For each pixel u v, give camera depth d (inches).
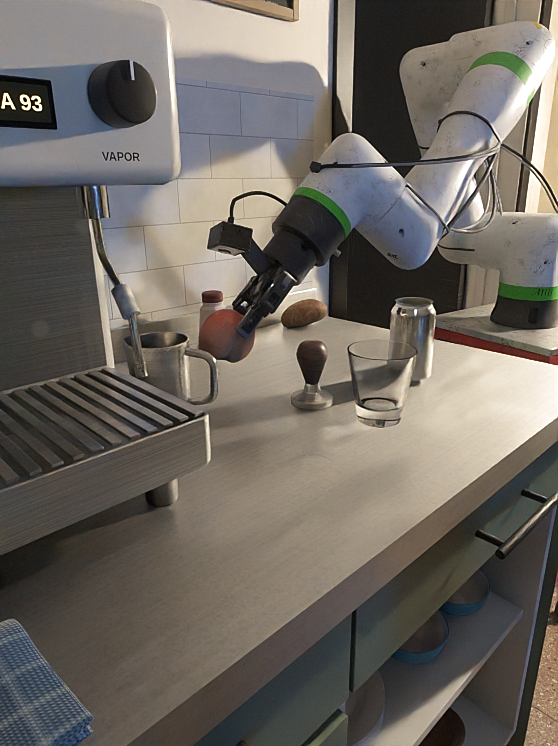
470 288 82.09
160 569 17.04
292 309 44.12
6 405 19.92
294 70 42.35
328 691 19.09
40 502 15.34
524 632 40.76
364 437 25.61
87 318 22.80
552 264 47.17
